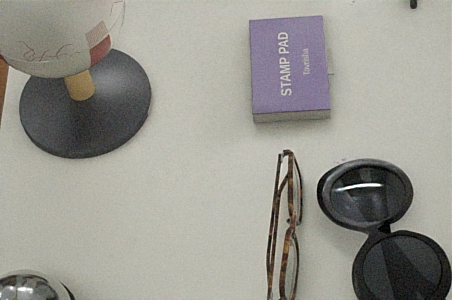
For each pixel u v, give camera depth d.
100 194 0.810
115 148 0.834
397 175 0.777
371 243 0.737
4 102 0.874
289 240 0.725
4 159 0.839
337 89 0.850
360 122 0.828
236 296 0.746
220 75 0.870
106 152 0.832
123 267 0.769
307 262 0.758
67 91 0.850
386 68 0.859
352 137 0.820
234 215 0.787
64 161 0.832
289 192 0.748
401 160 0.803
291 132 0.829
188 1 0.925
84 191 0.813
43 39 0.704
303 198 0.791
